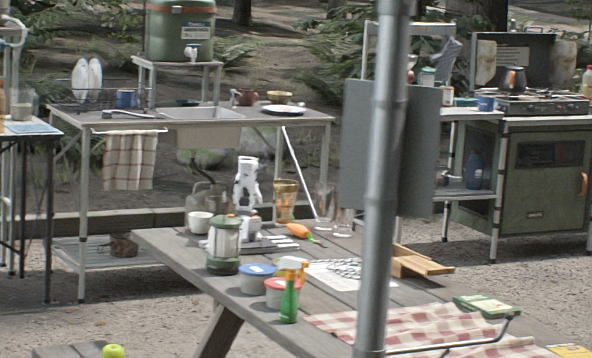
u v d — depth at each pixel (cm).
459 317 367.6
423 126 197.6
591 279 706.5
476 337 357.3
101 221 732.6
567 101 734.3
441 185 722.8
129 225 740.9
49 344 553.7
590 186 747.3
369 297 199.8
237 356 553.5
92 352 419.1
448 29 738.8
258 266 390.3
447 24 733.3
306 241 449.1
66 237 724.2
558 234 802.1
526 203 728.5
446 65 734.9
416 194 199.8
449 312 378.3
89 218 728.9
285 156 957.1
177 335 575.1
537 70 768.9
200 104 663.9
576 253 759.0
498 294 667.4
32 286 632.0
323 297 386.6
